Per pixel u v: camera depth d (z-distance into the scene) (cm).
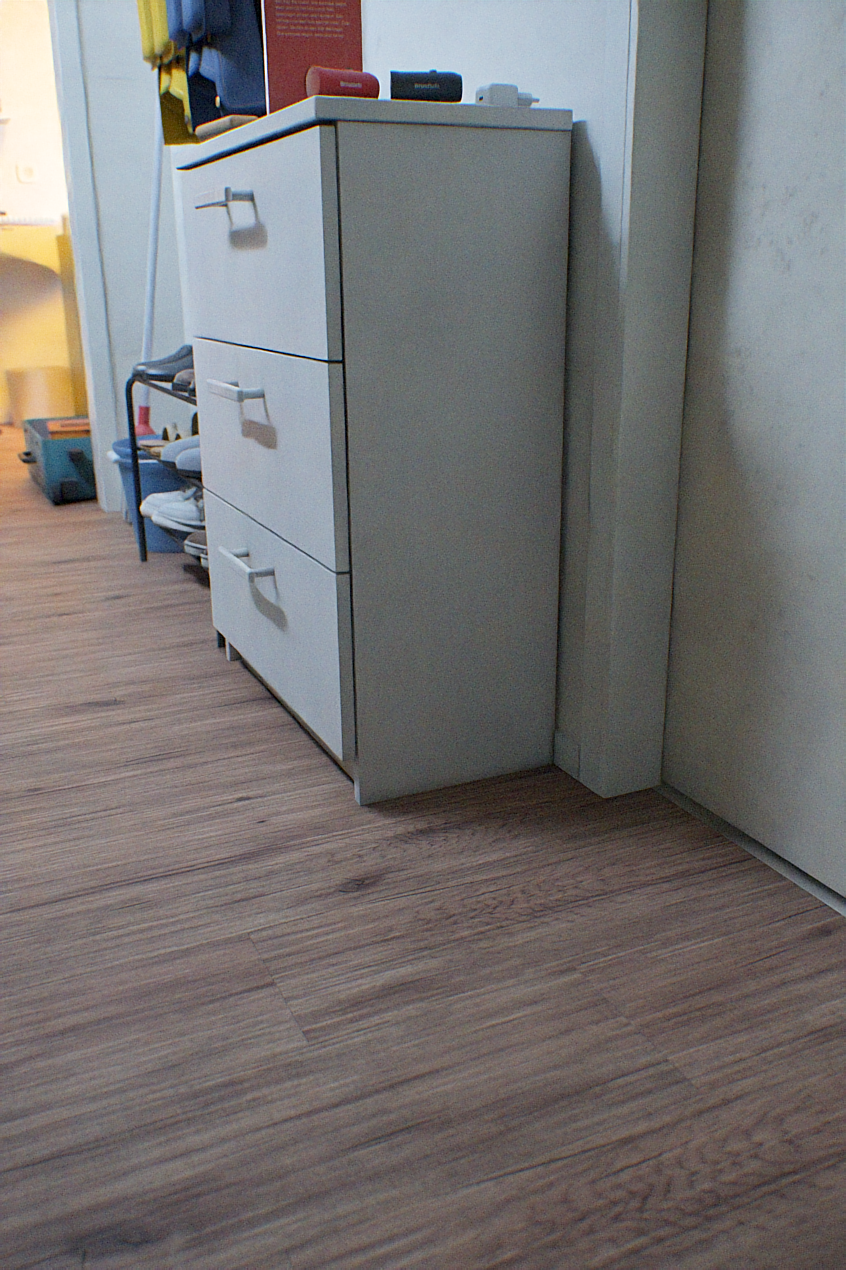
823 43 102.7
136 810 138.0
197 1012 100.1
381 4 166.9
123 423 308.0
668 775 141.5
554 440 135.6
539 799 139.7
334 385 122.2
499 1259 74.8
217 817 136.0
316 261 119.9
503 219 124.9
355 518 127.4
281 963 107.1
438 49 152.8
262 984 104.0
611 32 116.7
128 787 144.2
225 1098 89.6
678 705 137.5
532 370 131.7
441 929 112.3
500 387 130.5
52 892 119.8
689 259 122.9
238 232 144.2
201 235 160.8
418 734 139.2
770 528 118.2
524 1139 85.1
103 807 138.8
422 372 125.9
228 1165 82.9
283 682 154.6
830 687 113.4
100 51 280.4
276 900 117.8
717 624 128.4
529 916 114.4
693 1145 84.3
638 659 135.7
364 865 124.6
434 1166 82.6
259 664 165.0
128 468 258.4
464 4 144.7
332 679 134.9
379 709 135.8
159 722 165.0
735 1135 85.2
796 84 106.3
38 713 168.9
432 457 129.4
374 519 128.5
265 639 160.0
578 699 143.2
